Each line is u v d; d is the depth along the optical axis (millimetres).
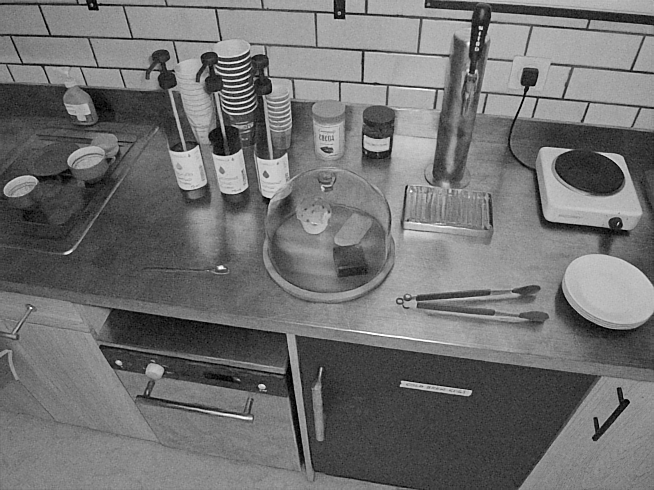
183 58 1346
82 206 1223
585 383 983
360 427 1295
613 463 1206
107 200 1226
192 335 1198
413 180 1250
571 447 1182
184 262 1085
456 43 996
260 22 1238
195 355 1162
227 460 1709
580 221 1106
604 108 1233
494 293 997
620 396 959
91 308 1190
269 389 1198
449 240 1110
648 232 1112
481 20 848
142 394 1367
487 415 1138
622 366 891
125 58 1375
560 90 1223
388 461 1422
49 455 1726
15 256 1109
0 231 1169
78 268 1081
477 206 1148
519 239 1107
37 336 1265
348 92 1333
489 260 1068
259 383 1185
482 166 1282
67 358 1323
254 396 1248
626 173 1159
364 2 1160
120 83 1437
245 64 1194
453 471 1396
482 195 1173
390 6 1156
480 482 1421
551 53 1163
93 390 1444
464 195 1178
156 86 1424
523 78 1183
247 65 1200
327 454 1463
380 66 1266
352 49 1247
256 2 1204
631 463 1191
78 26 1328
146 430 1595
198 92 1258
